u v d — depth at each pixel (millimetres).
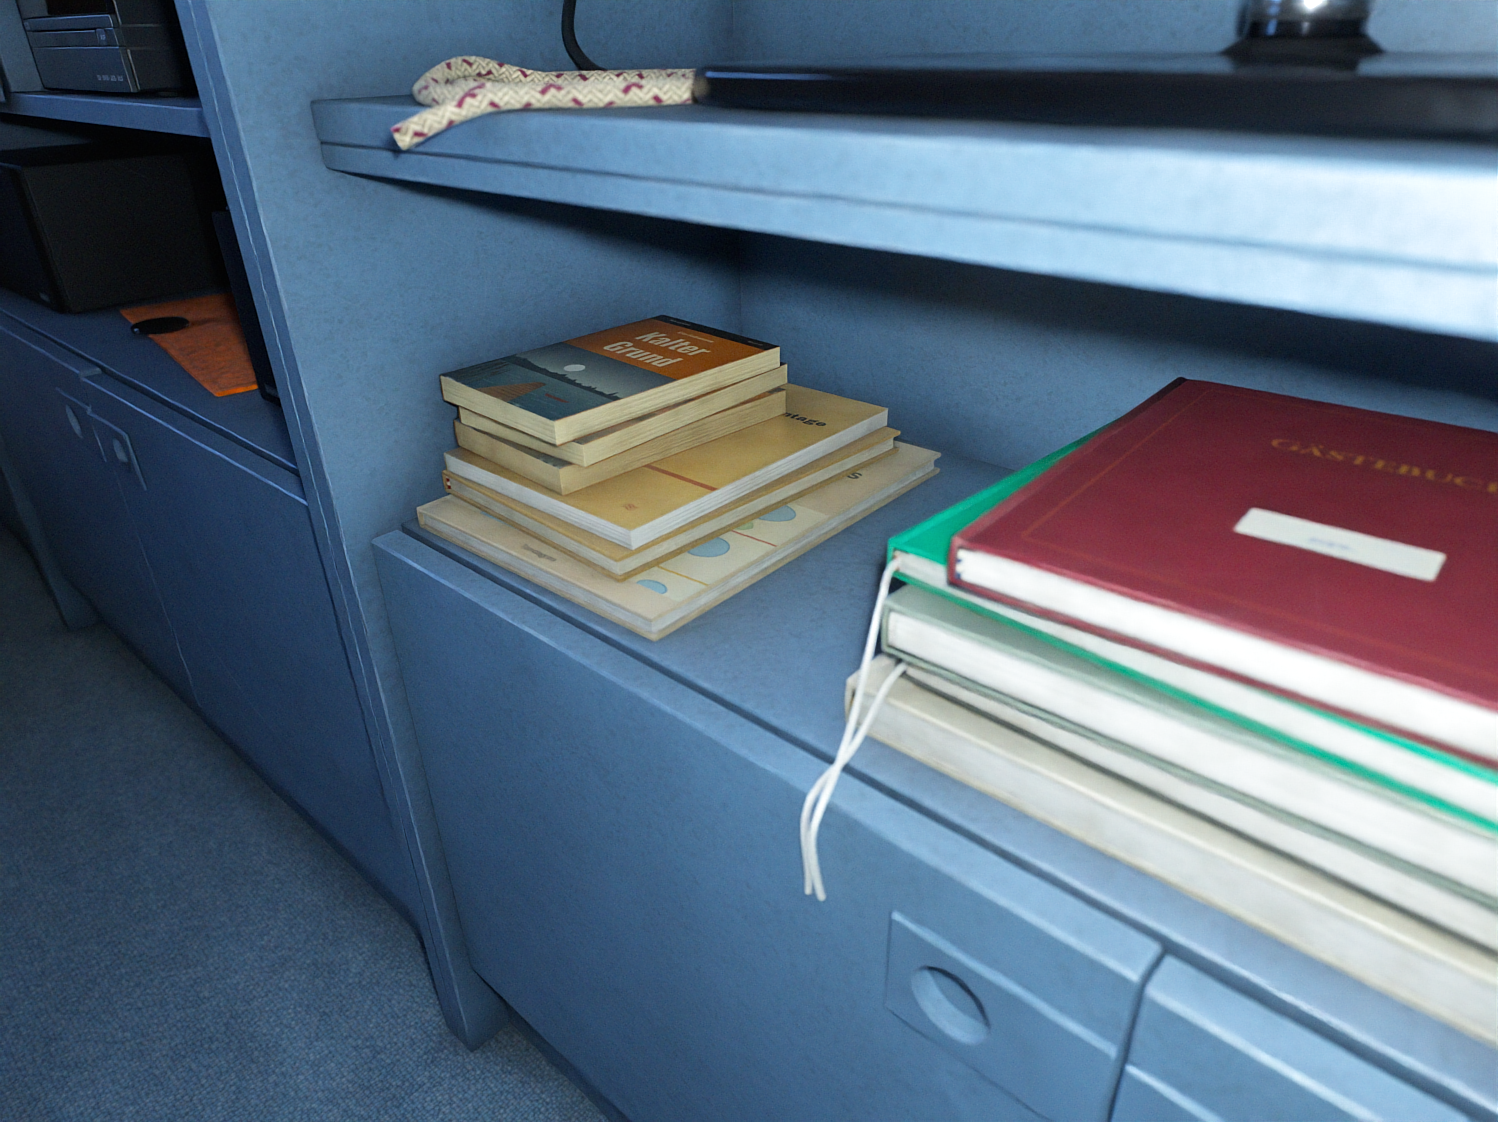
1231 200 230
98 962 898
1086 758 361
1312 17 347
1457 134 231
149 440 826
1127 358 581
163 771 1131
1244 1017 300
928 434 698
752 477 564
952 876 351
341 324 539
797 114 359
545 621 505
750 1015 492
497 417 552
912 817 375
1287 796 307
